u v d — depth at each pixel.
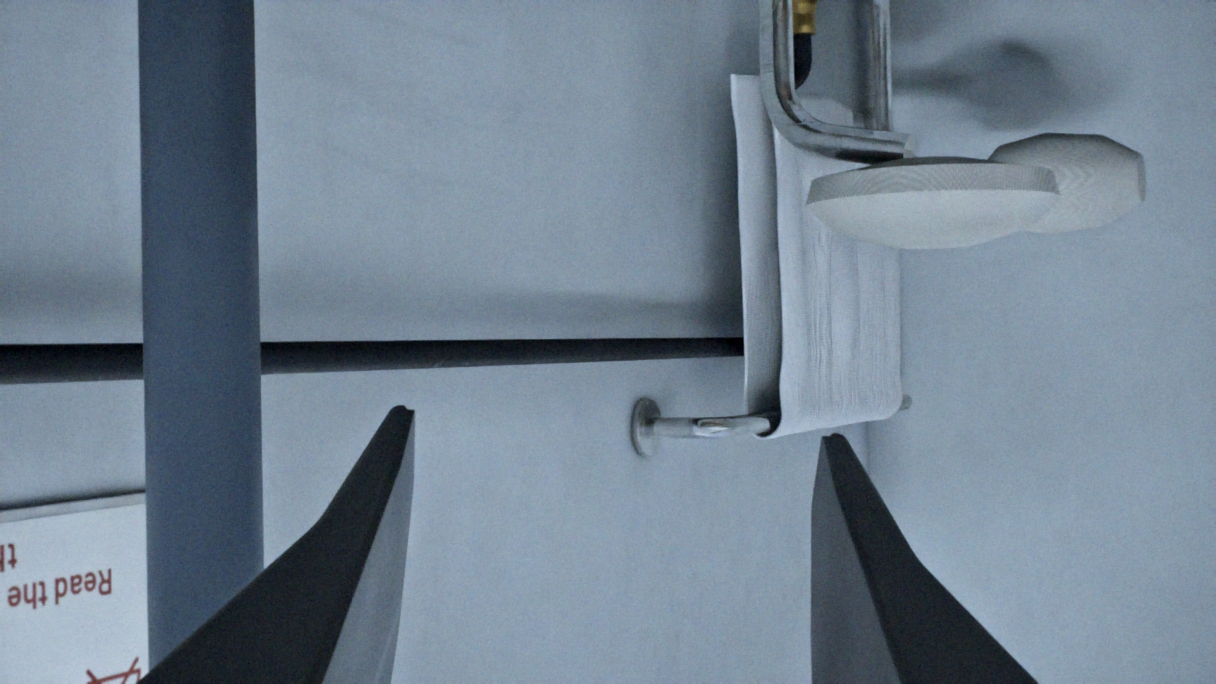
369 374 0.889
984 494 1.655
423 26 0.948
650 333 1.222
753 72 1.435
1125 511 1.591
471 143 0.994
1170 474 1.572
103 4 0.713
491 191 1.014
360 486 0.181
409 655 0.916
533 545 1.049
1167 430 1.573
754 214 1.278
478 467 0.990
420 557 0.929
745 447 1.391
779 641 1.452
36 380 0.627
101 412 0.705
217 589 0.423
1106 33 1.603
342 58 0.874
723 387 1.350
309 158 0.845
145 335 0.429
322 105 0.857
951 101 1.674
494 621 1.002
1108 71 1.602
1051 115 1.627
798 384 1.266
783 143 1.263
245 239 0.431
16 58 0.667
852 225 1.111
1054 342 1.624
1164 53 1.578
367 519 0.175
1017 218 1.091
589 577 1.120
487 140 1.011
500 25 1.030
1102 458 1.601
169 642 0.422
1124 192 1.309
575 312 1.112
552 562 1.072
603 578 1.139
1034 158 1.320
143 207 0.430
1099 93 1.606
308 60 0.847
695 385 1.297
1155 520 1.578
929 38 1.685
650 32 1.238
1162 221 1.577
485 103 1.011
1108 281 1.600
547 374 1.073
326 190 0.858
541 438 1.063
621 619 1.163
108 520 0.701
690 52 1.308
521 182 1.049
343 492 0.180
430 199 0.950
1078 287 1.613
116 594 0.704
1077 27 1.616
